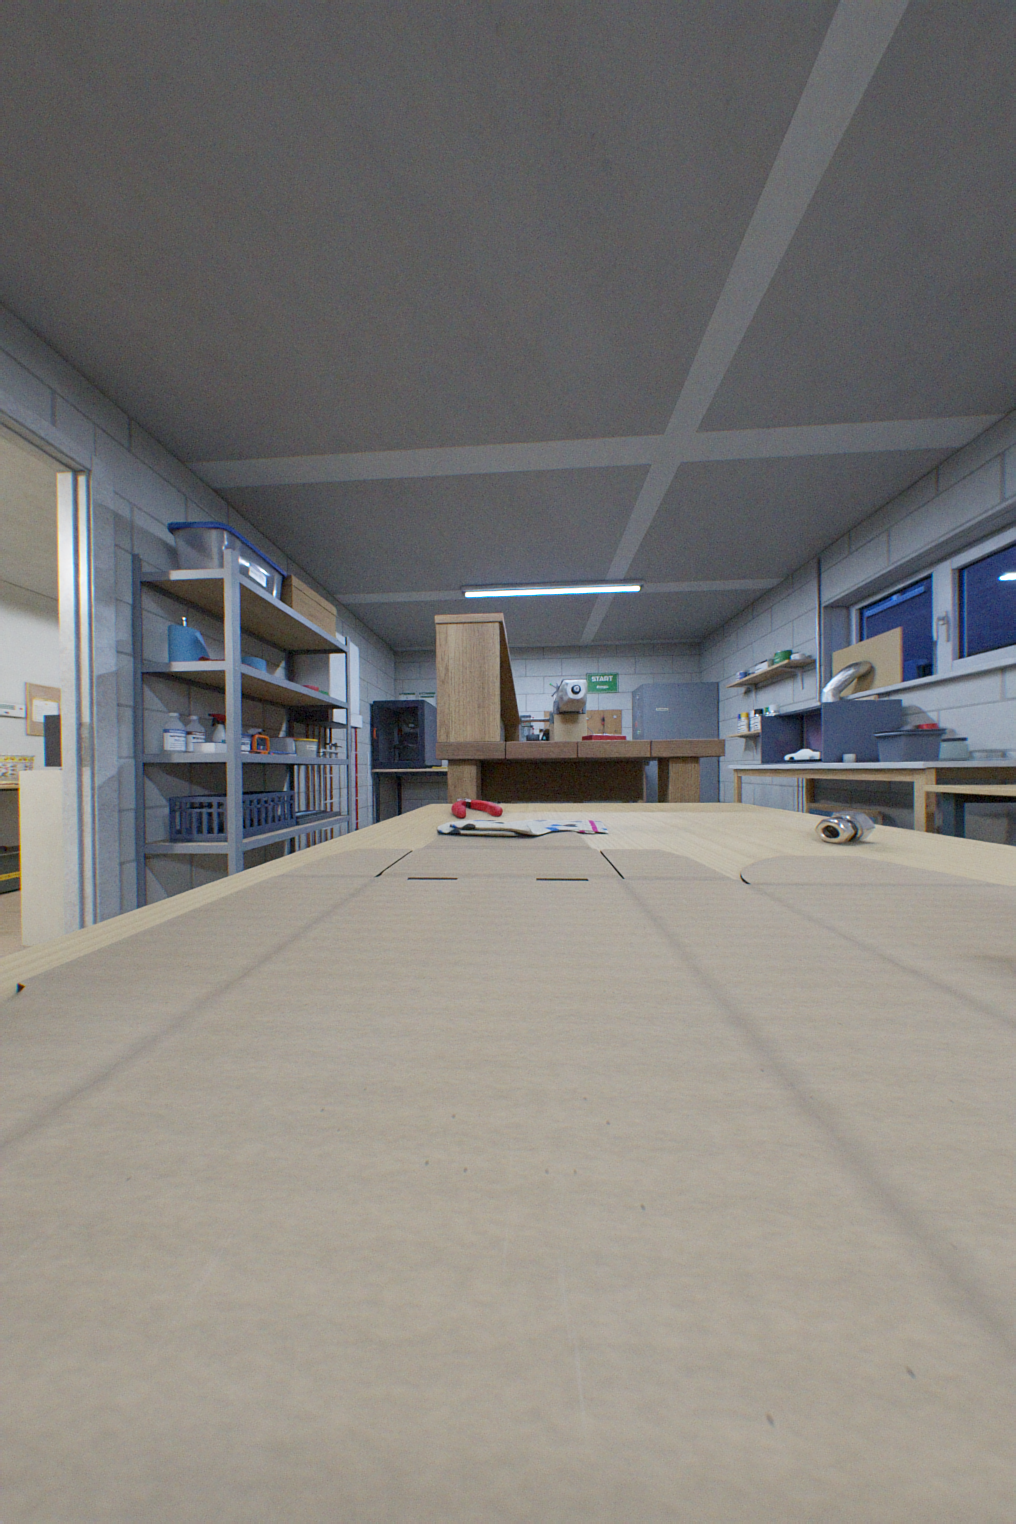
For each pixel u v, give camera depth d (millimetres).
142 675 1410
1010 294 1042
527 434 1463
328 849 300
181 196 850
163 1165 57
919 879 198
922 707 1711
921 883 191
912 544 1749
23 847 1394
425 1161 58
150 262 960
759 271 988
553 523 1995
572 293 1030
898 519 1813
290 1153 59
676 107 742
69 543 1229
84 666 1240
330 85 714
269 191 844
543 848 285
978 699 1499
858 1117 64
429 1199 52
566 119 754
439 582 2610
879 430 1460
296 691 1865
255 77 705
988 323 1110
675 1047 81
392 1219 50
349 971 112
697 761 738
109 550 1293
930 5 645
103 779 1268
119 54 682
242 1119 65
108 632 1287
